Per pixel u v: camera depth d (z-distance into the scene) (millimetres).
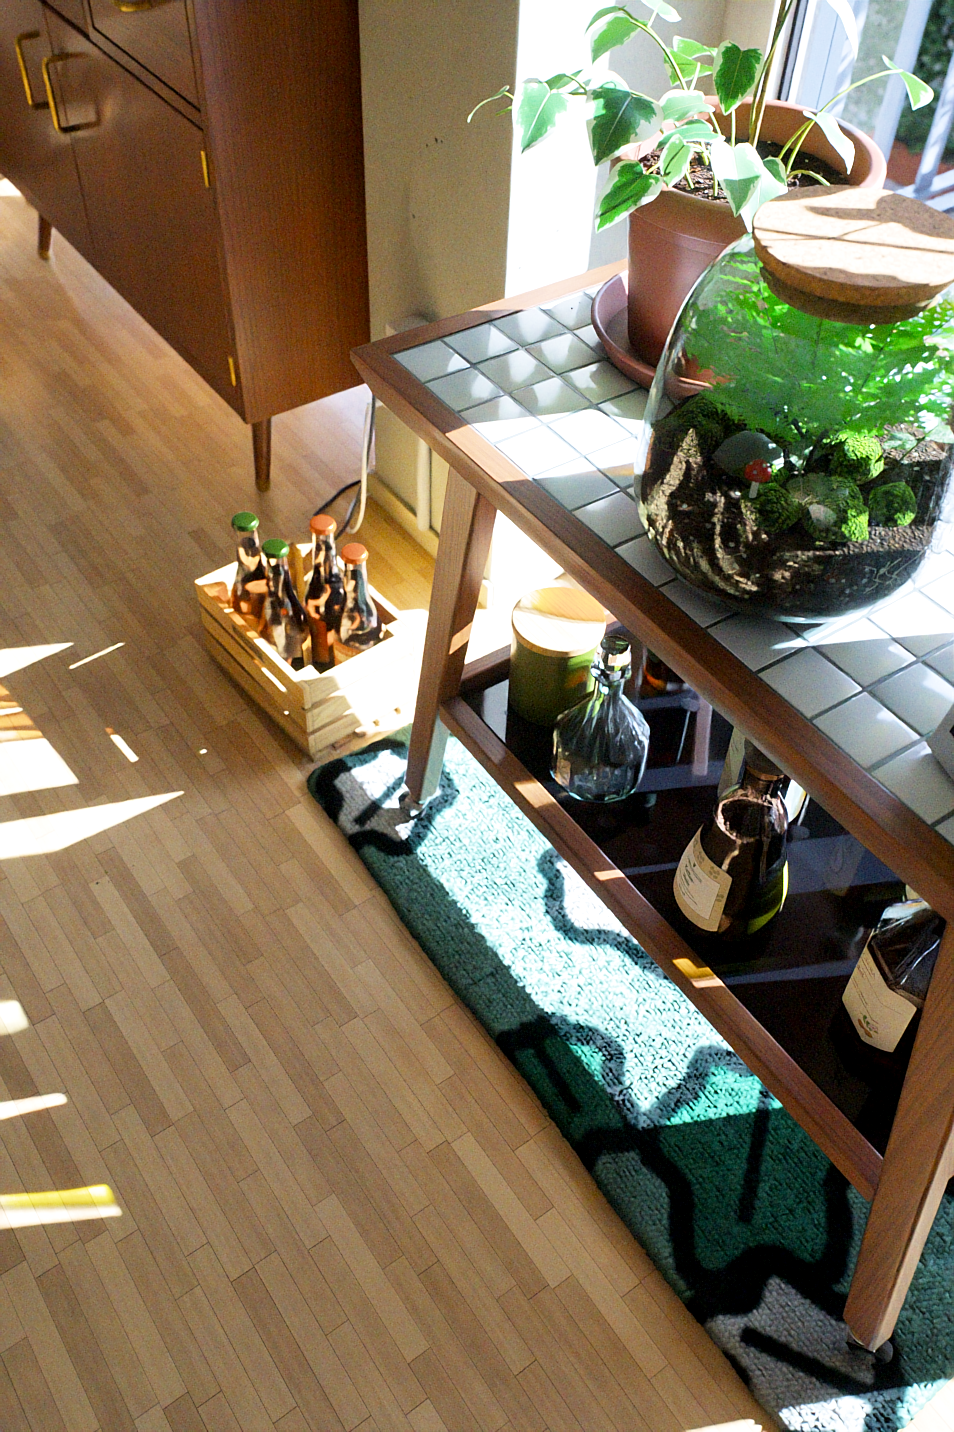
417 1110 1230
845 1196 1177
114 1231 1144
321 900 1391
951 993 773
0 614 1683
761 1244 1143
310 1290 1115
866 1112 978
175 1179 1177
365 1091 1241
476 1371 1076
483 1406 1058
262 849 1436
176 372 2088
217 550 1787
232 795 1487
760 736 777
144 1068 1251
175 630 1673
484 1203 1171
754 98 893
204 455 1937
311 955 1343
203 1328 1092
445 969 1328
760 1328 1097
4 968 1322
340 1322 1098
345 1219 1157
